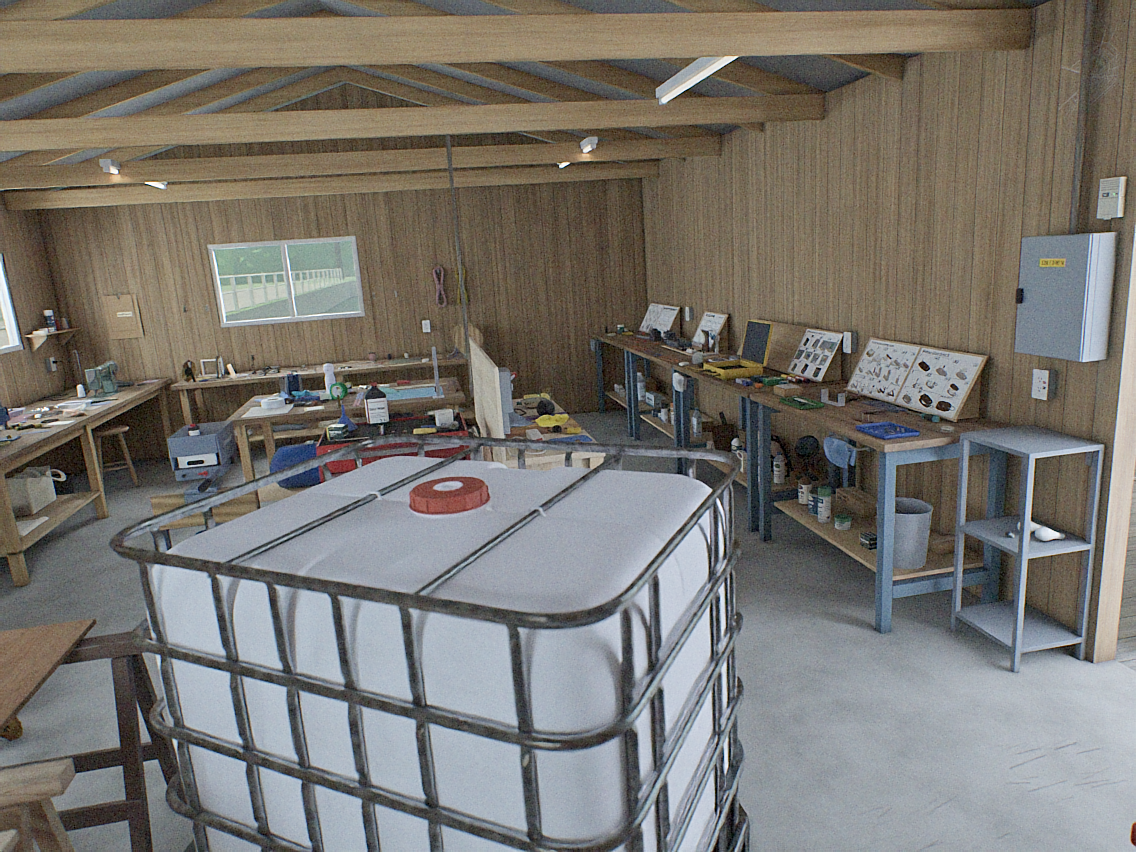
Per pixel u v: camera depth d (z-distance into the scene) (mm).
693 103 4358
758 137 5377
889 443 3168
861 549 3714
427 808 1416
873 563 3548
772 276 5396
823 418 3680
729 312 6201
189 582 1650
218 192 6779
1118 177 2685
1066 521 3106
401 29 2576
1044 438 3014
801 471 5015
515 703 1266
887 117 3950
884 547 3301
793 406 3966
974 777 2469
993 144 3269
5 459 4453
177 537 5296
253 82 6001
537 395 4519
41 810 1701
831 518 4147
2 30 2358
